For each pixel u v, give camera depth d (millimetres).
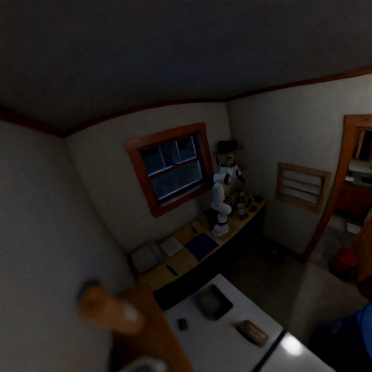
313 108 706
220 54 405
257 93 1118
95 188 1043
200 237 1473
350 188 1311
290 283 1151
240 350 365
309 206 1105
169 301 1158
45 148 462
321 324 553
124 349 233
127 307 298
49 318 140
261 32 230
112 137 1013
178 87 819
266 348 328
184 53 376
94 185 1032
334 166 734
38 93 229
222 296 709
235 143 1609
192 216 1795
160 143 1394
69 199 626
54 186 488
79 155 888
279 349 297
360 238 887
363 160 1113
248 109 1349
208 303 716
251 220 1579
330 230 1470
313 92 631
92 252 621
